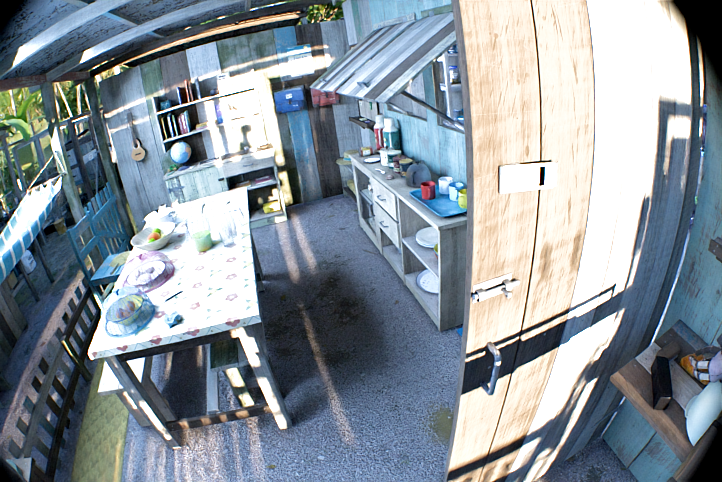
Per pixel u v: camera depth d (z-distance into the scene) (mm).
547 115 484
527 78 449
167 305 1528
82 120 5385
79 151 5243
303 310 2684
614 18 426
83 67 2849
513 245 575
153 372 2239
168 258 1800
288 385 2072
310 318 2595
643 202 646
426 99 2443
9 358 2379
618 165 572
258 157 3712
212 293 1571
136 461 1589
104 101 3206
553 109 482
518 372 754
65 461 1502
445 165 2477
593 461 1257
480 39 408
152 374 2222
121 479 1465
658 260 780
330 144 4188
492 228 547
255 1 3019
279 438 1744
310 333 2456
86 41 1986
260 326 1859
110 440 1702
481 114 458
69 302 2290
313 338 2409
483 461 947
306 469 1566
